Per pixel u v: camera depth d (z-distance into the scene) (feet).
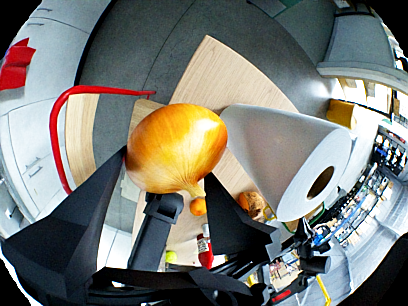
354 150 5.215
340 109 2.658
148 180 0.212
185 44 2.124
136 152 0.181
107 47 1.708
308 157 0.187
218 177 1.146
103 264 3.375
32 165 0.961
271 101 0.828
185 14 1.648
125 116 2.806
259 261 0.183
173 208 0.690
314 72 2.556
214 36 2.069
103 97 2.400
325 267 0.468
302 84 2.812
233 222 0.263
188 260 2.546
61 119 1.743
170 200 0.694
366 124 4.087
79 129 0.718
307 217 2.069
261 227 0.227
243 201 1.227
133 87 2.471
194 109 0.203
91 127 0.897
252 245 0.211
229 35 2.067
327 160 0.202
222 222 0.287
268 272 1.176
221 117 0.797
